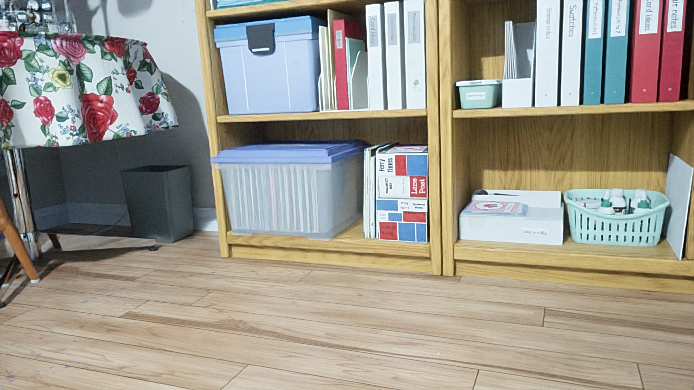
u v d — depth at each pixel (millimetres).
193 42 2132
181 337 1270
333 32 1615
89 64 1550
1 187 2278
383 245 1632
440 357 1112
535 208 1627
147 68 1814
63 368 1155
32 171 2406
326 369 1088
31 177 2402
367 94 1728
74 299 1557
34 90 1475
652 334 1167
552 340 1161
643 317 1250
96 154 2443
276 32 1669
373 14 1524
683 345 1115
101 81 1568
